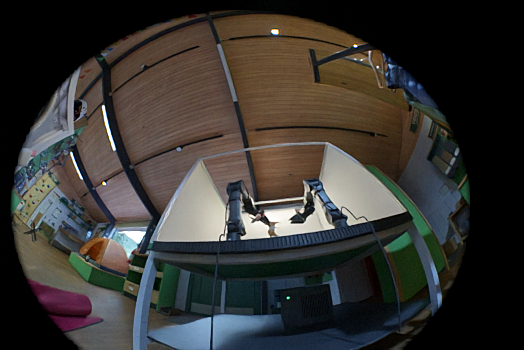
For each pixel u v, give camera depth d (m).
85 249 1.673
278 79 1.045
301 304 0.518
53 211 1.501
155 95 1.184
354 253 0.568
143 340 0.168
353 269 1.258
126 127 1.504
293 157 1.858
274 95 1.244
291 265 0.631
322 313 0.435
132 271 1.568
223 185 2.278
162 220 0.571
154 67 0.752
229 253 0.374
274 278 1.069
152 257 0.431
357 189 0.685
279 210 1.732
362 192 0.635
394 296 0.312
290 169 1.995
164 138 1.732
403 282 0.319
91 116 1.090
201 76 1.042
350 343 0.111
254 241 0.371
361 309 0.360
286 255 0.350
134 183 2.140
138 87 0.989
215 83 1.144
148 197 2.538
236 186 0.675
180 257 0.414
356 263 1.301
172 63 0.772
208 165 2.051
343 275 1.255
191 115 1.498
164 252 0.428
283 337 0.309
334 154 0.864
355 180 0.687
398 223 0.251
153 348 0.231
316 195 0.598
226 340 0.303
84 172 2.008
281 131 1.613
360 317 0.267
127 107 1.227
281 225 1.553
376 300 0.667
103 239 2.015
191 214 0.889
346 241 0.322
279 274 0.973
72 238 2.073
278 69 0.913
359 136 1.396
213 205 1.337
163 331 0.281
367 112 1.048
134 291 1.213
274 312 0.944
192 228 0.870
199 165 1.111
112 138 1.421
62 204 1.941
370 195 0.559
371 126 1.196
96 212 3.195
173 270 1.645
